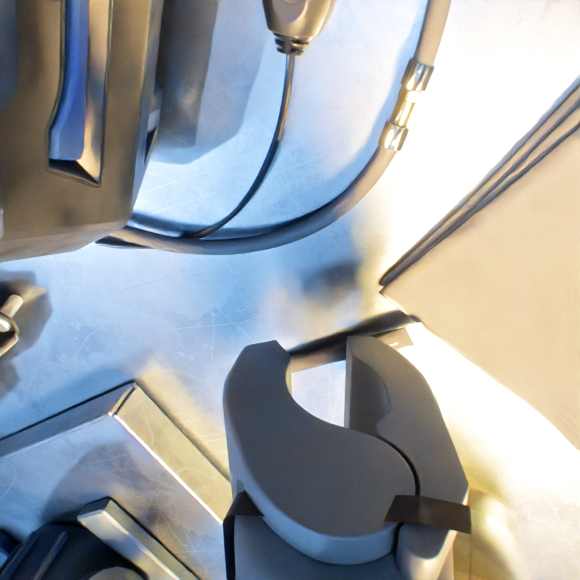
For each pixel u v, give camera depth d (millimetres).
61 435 333
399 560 137
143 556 421
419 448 164
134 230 258
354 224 241
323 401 307
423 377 199
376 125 215
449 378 277
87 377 343
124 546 419
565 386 250
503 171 210
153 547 422
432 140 213
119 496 406
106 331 316
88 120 159
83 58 143
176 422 348
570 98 191
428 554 131
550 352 244
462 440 299
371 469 156
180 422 347
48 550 425
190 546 423
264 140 229
